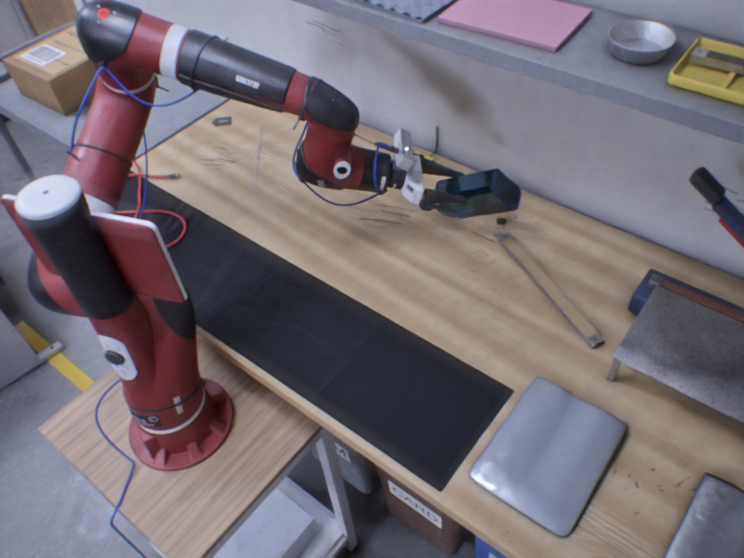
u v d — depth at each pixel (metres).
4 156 3.228
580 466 0.993
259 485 1.164
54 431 1.263
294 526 1.622
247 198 1.506
